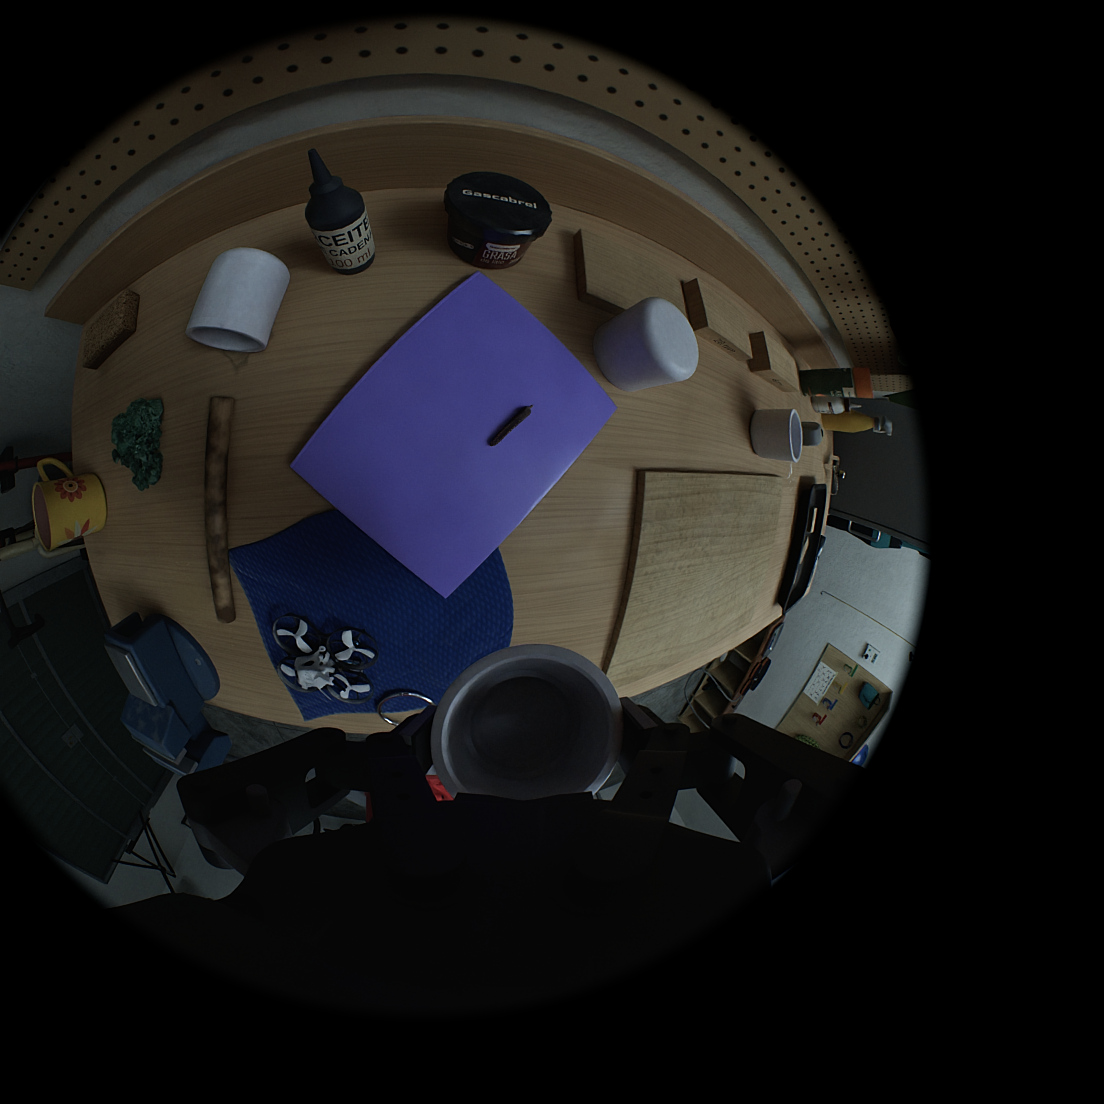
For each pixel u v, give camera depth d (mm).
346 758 65
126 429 178
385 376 196
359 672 253
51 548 134
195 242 151
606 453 221
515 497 217
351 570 241
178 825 1003
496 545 225
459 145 96
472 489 215
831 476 218
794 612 822
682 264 161
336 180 84
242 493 226
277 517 231
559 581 248
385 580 244
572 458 211
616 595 255
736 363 189
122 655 168
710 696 1430
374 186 149
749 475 213
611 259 159
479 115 63
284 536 234
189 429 210
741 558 240
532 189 110
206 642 266
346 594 247
